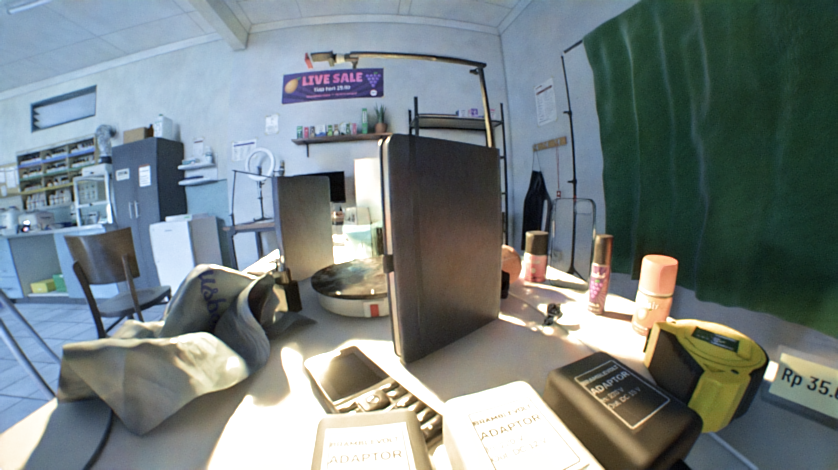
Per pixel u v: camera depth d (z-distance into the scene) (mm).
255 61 2076
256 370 191
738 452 66
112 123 1686
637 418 61
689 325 146
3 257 1028
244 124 2166
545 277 419
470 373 209
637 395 72
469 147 252
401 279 214
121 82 1638
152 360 108
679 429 51
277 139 2278
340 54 526
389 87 2452
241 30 1835
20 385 470
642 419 60
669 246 921
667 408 61
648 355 166
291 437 130
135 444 85
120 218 1553
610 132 1166
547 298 355
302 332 282
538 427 71
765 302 470
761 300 480
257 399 161
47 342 800
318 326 300
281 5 1773
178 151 1929
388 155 198
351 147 2461
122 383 93
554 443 62
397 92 2477
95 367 84
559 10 1588
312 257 508
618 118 1097
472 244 266
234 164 2201
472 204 261
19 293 1118
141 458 79
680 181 824
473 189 260
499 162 285
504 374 203
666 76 767
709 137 623
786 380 79
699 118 659
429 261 232
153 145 1573
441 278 243
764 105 429
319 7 1948
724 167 574
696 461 75
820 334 374
